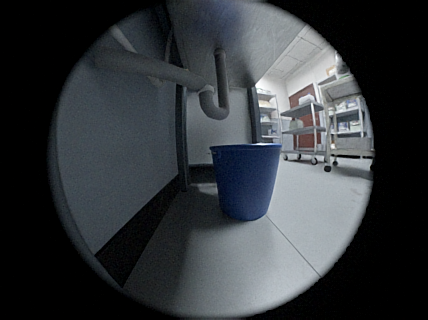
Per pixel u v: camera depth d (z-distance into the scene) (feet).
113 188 0.474
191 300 0.263
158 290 0.292
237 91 2.197
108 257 0.267
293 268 0.349
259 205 0.914
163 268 0.446
